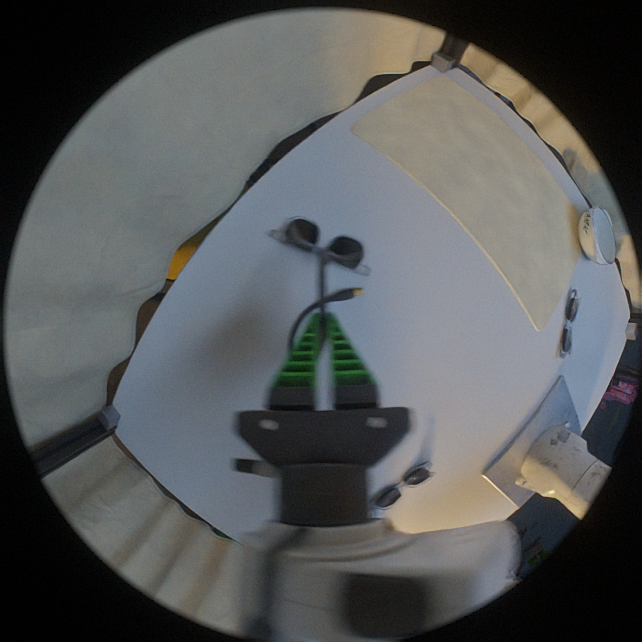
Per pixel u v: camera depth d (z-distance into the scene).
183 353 0.331
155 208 0.205
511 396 0.314
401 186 0.293
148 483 0.349
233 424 0.338
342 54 0.161
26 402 0.138
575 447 0.227
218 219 0.890
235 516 0.362
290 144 1.045
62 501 0.152
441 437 0.325
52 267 0.118
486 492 0.334
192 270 0.318
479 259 0.297
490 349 0.309
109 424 0.321
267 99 0.196
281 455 0.103
